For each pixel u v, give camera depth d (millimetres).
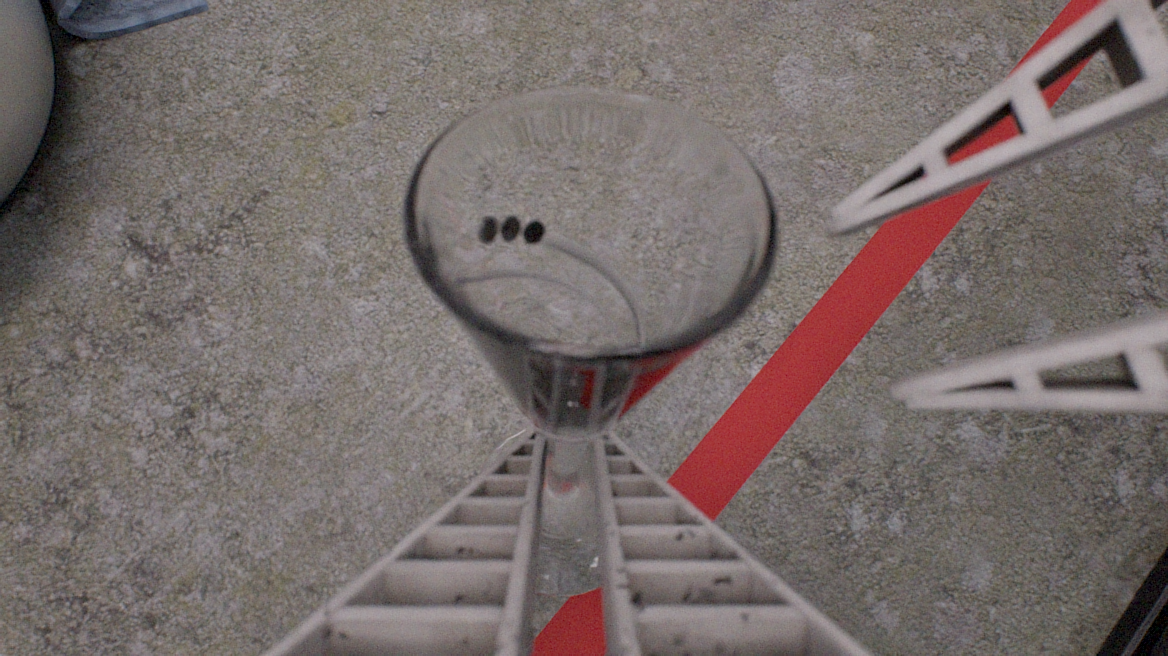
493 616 76
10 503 259
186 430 265
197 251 278
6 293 272
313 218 282
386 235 281
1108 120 68
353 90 292
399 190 285
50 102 262
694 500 267
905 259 287
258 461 264
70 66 290
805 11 305
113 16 290
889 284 285
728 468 269
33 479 260
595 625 258
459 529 99
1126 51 68
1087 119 69
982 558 267
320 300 276
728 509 267
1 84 220
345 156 287
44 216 278
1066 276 288
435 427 269
